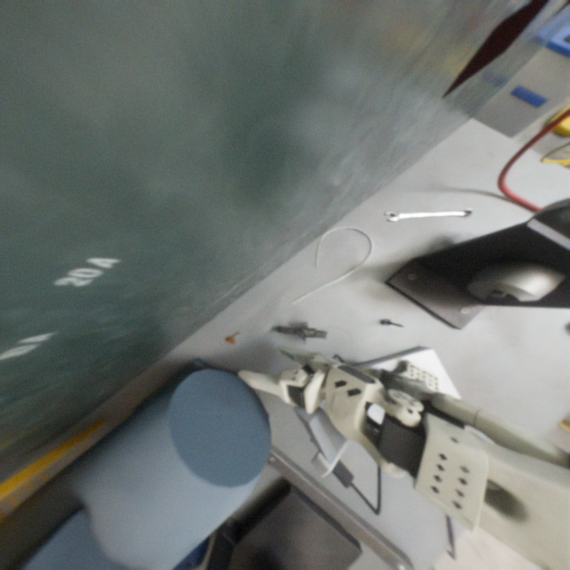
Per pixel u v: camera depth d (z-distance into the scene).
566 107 0.512
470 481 0.098
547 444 0.122
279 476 0.272
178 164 0.057
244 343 0.305
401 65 0.089
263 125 0.065
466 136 0.377
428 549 0.257
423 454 0.112
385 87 0.095
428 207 0.349
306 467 0.274
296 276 0.325
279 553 0.234
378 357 0.301
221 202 0.084
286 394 0.181
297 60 0.055
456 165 0.365
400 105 0.122
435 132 0.261
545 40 0.244
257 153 0.074
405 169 0.356
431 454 0.110
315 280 0.324
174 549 0.117
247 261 0.179
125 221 0.061
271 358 0.301
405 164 0.311
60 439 0.280
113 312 0.099
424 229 0.341
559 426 1.036
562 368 0.299
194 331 0.290
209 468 0.133
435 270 0.307
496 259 0.217
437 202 0.351
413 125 0.173
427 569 0.253
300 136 0.083
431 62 0.104
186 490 0.120
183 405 0.165
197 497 0.120
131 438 0.141
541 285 0.185
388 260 0.330
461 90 0.182
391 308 0.315
